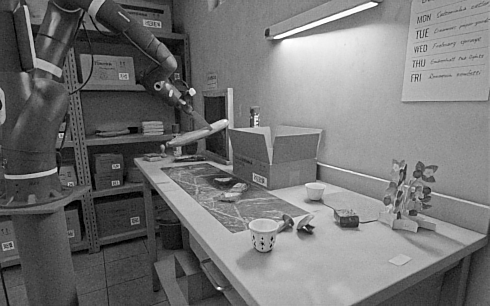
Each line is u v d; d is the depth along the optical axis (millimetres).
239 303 618
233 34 1694
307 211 829
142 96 2696
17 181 831
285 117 1336
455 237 662
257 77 1512
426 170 685
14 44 793
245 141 1115
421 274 542
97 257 2252
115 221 2407
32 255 881
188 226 768
